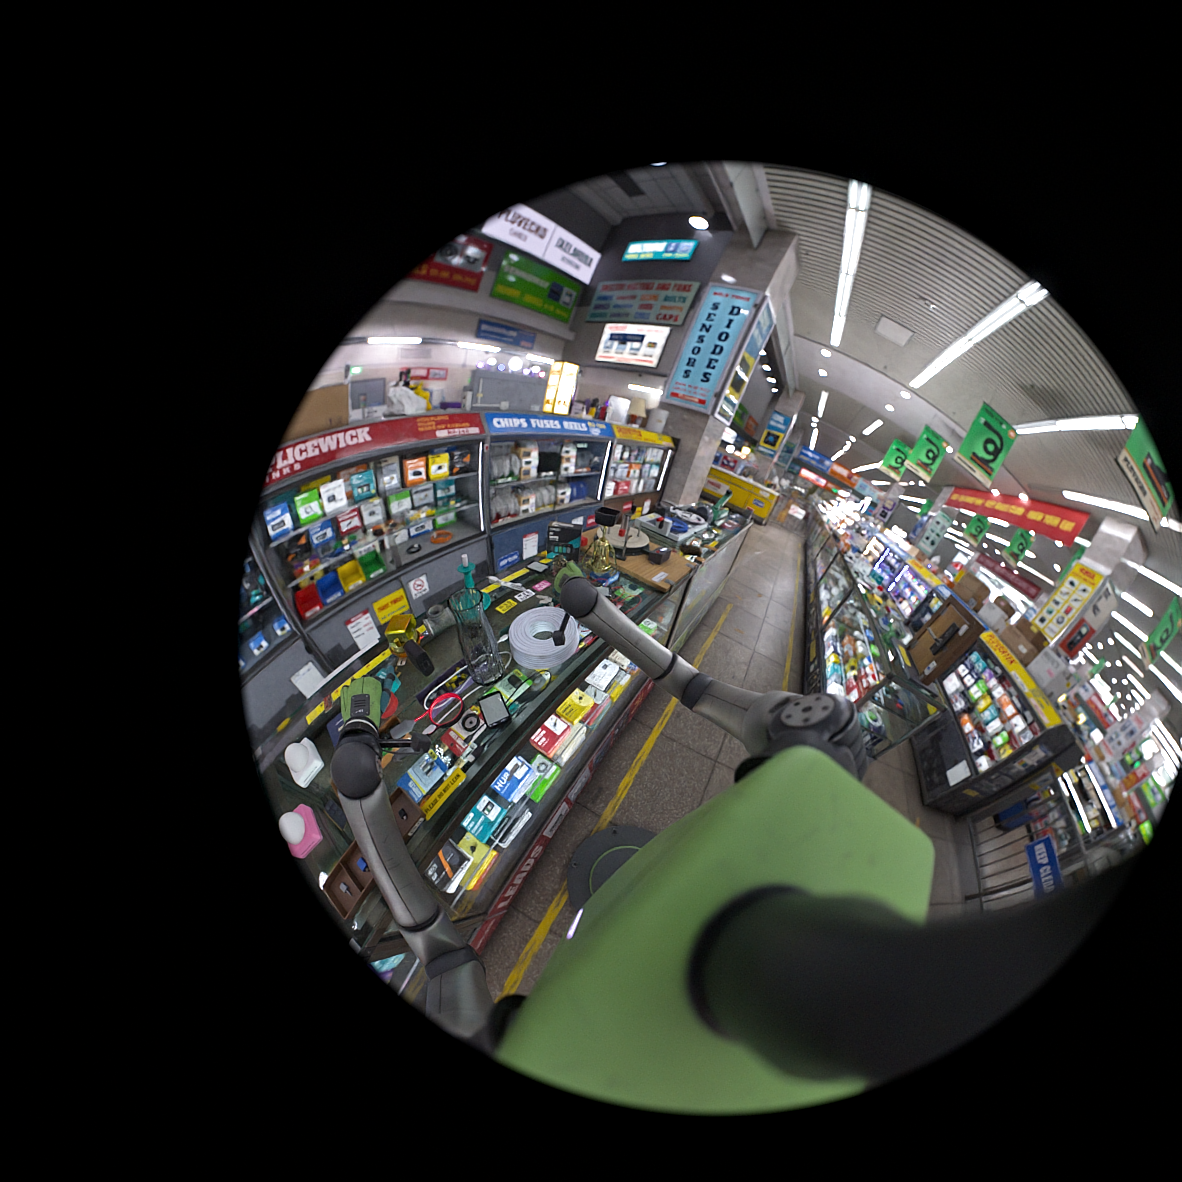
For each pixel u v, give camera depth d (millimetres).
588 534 1002
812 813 128
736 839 106
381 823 119
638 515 3202
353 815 91
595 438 1735
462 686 400
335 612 484
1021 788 1185
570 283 2947
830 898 57
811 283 1729
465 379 3103
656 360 4846
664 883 85
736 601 3019
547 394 1275
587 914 112
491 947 393
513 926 509
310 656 362
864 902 50
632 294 3562
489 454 1013
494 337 2824
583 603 424
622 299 3678
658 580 926
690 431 2890
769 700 333
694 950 61
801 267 1445
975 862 1186
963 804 1559
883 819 136
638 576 910
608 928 65
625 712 1209
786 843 110
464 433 795
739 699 402
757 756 218
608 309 3905
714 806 142
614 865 810
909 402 3896
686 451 3062
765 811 122
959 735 1703
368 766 131
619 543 958
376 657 314
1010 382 1347
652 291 3480
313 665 381
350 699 164
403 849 133
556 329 3907
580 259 2353
